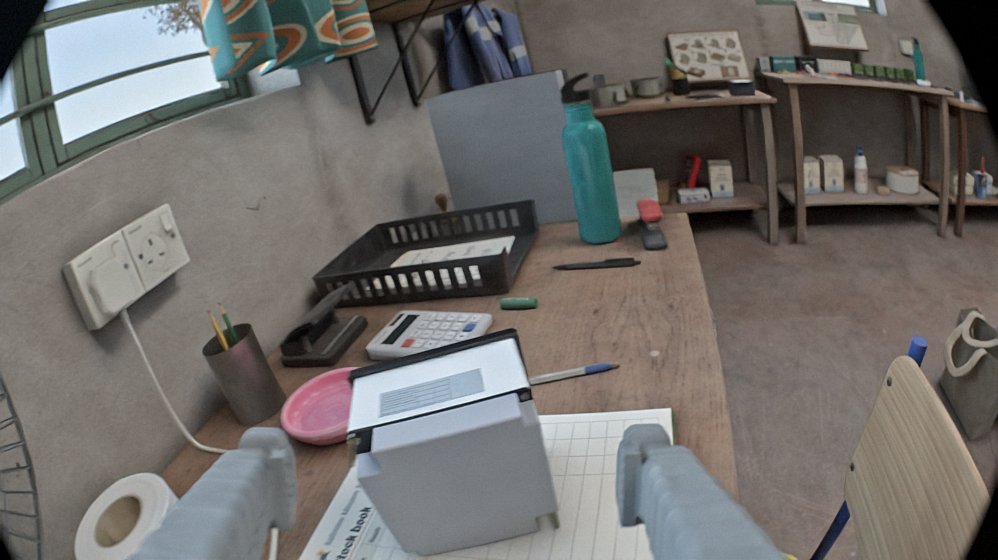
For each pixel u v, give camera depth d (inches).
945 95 56.50
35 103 15.31
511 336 13.72
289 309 31.60
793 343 61.26
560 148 37.49
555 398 19.30
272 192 30.16
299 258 32.75
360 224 40.21
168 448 20.87
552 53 102.59
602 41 97.89
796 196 82.82
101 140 21.19
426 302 30.17
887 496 11.40
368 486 11.50
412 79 49.13
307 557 13.86
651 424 9.69
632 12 92.14
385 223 39.75
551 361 21.62
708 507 5.25
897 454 11.29
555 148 37.61
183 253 21.45
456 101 37.69
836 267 74.97
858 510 13.35
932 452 9.13
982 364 31.77
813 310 66.29
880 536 11.17
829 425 46.26
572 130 28.48
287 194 31.63
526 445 11.46
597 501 13.75
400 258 37.96
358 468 11.59
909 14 63.79
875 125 84.01
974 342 32.38
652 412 16.52
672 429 15.95
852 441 42.74
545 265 30.85
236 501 5.59
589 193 29.98
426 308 29.42
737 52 86.34
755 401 54.25
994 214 71.75
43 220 14.28
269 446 8.75
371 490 11.58
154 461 19.81
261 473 7.65
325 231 35.69
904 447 10.90
